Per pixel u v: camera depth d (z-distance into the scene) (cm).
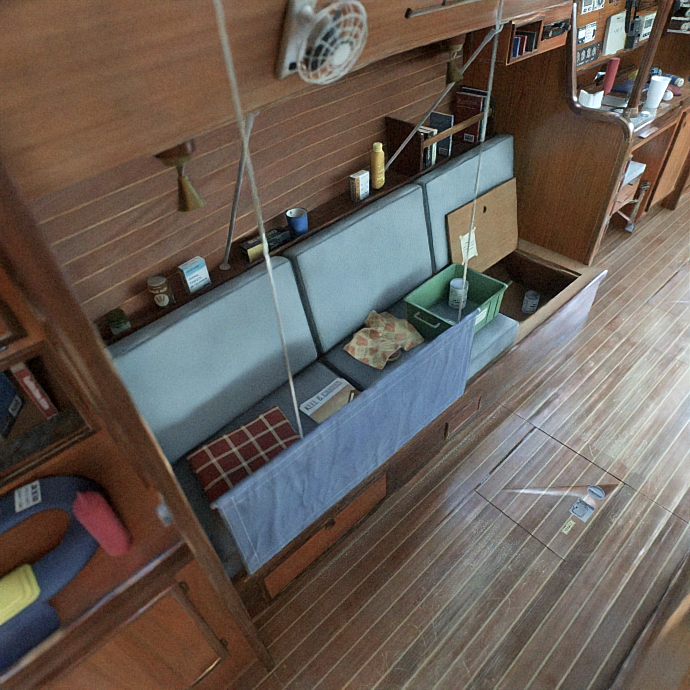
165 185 153.7
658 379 228.9
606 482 190.9
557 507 184.4
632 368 235.1
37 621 88.9
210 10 78.6
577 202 235.3
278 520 134.9
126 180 144.3
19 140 69.0
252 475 115.9
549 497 187.6
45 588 91.3
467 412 203.0
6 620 87.7
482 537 177.4
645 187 302.8
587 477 193.1
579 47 254.2
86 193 136.9
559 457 200.6
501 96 237.9
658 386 225.7
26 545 100.9
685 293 275.5
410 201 200.8
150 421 146.0
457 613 159.1
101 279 146.2
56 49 63.4
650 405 217.8
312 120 191.9
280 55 100.5
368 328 198.2
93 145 80.3
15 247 47.1
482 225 235.6
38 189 78.1
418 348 190.8
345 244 181.8
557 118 222.9
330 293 183.2
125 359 135.9
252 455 149.2
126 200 145.8
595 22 254.1
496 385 213.4
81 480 109.2
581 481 191.9
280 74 104.0
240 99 102.5
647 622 153.8
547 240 257.9
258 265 165.0
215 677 137.7
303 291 176.0
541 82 220.4
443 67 235.3
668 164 299.3
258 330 164.7
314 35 87.0
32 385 109.4
